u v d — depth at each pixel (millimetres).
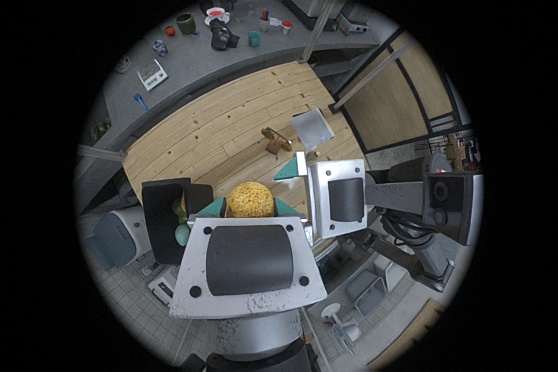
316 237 568
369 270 904
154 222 263
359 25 528
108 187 773
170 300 739
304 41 507
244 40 441
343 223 127
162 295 723
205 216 103
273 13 453
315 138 548
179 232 334
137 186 396
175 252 308
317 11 403
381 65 257
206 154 459
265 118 500
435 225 53
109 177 477
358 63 931
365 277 810
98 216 589
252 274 50
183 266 55
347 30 571
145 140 392
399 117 942
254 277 50
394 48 576
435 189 53
